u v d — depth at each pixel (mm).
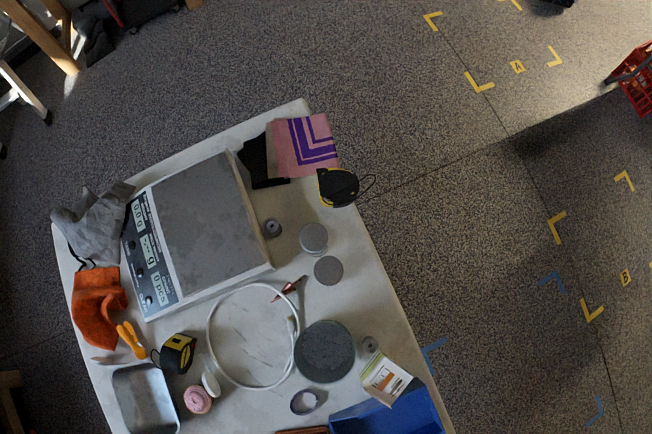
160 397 686
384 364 583
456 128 1593
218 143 813
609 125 1577
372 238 1497
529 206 1498
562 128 1579
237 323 722
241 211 692
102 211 698
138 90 1716
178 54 1754
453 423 1305
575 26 1737
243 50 1734
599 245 1438
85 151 1653
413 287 1445
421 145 1579
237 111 1652
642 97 1616
